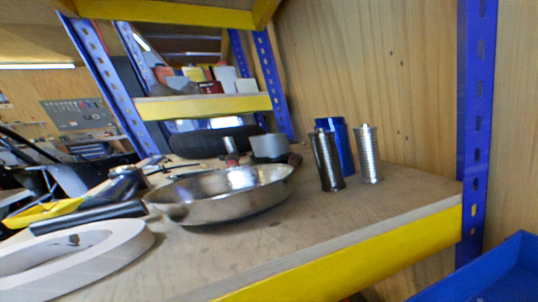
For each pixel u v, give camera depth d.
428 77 0.371
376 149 0.331
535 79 0.256
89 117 4.849
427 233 0.284
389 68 0.431
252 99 0.880
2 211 0.949
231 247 0.195
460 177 0.347
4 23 2.335
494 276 0.282
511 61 0.267
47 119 4.436
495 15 0.218
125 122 0.665
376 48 0.436
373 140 0.322
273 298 0.187
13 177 1.197
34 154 1.693
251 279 0.171
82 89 4.625
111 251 0.162
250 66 1.431
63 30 2.759
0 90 3.882
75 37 0.526
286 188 0.266
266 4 0.604
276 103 0.931
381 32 0.408
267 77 0.874
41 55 3.519
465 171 0.279
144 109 0.690
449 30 0.308
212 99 0.798
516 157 0.315
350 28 0.472
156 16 0.608
